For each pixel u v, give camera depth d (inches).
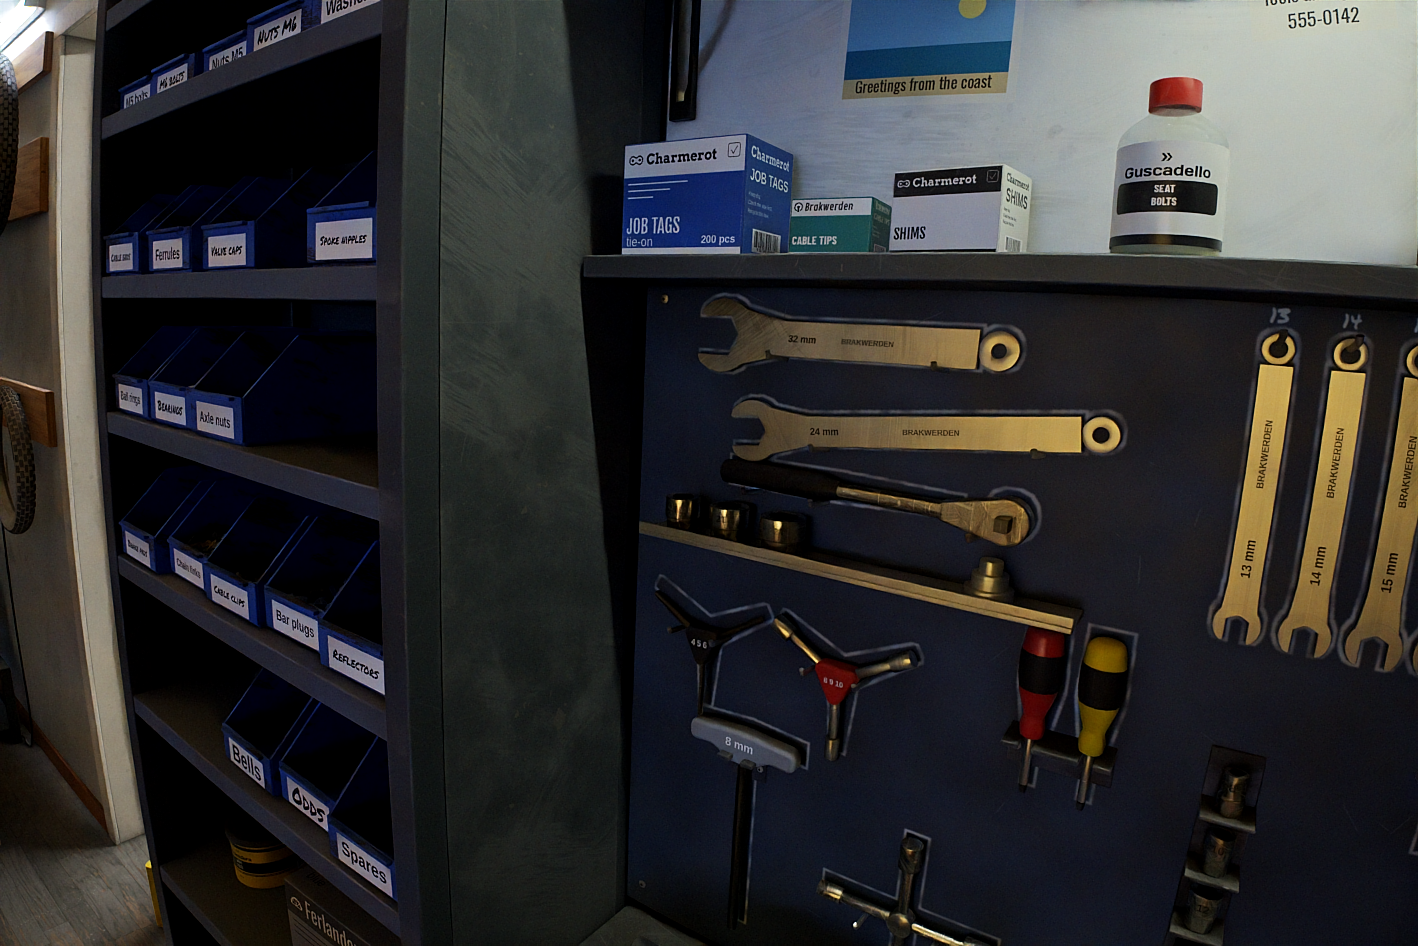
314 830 27.46
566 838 28.18
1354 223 16.94
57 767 87.56
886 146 23.23
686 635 27.54
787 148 25.05
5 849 72.06
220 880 36.82
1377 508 16.71
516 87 22.10
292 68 22.53
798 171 24.92
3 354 83.00
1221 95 18.22
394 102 19.48
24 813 78.59
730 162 22.22
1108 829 20.81
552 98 23.27
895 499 22.69
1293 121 17.40
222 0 28.43
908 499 22.51
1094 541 20.44
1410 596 16.42
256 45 24.08
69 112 65.89
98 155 31.81
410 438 20.76
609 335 26.74
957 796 23.24
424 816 22.61
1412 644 16.45
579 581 27.06
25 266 74.89
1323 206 17.27
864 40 23.23
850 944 25.83
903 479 23.25
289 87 24.58
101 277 32.62
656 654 29.33
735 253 22.45
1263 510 17.92
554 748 27.06
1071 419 20.19
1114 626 20.34
